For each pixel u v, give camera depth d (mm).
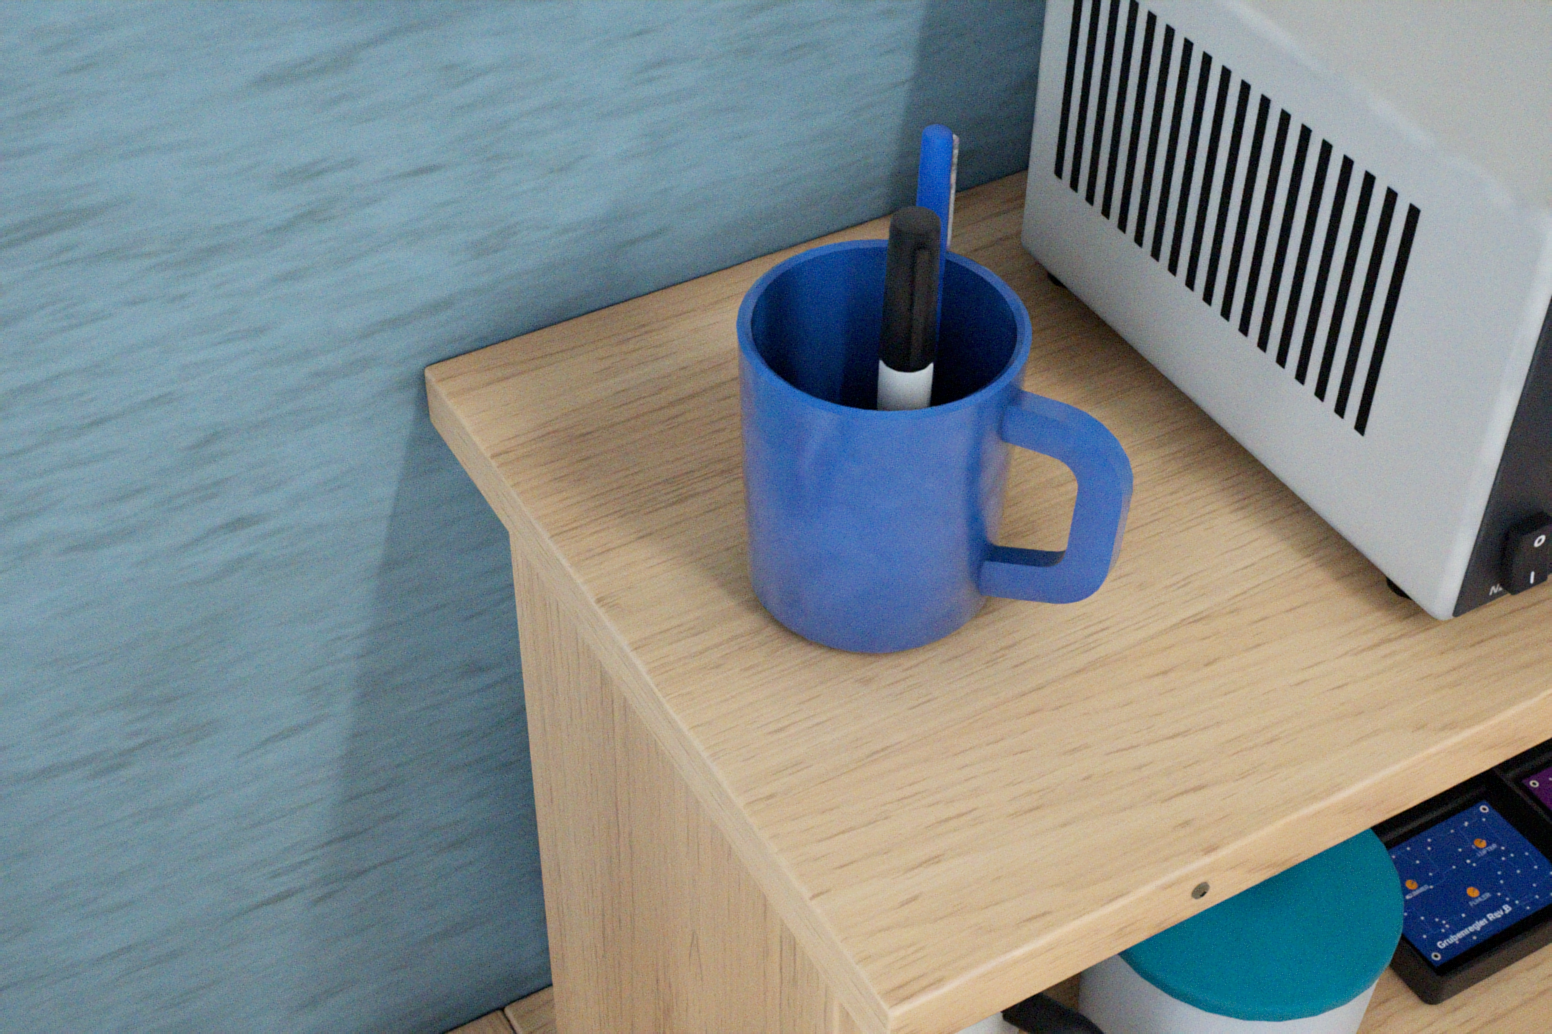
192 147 652
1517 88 601
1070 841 598
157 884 836
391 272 717
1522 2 635
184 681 780
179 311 685
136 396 696
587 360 749
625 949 780
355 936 915
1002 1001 582
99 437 698
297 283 701
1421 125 587
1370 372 634
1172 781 614
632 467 709
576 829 784
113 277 665
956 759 619
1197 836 599
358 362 733
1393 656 650
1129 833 600
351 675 821
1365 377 637
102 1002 861
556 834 812
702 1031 727
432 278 727
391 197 699
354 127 676
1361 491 657
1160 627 658
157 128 642
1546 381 588
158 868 831
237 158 662
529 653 760
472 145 703
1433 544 635
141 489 719
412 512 786
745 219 782
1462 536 624
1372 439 644
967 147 817
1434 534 633
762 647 650
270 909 878
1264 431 690
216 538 748
